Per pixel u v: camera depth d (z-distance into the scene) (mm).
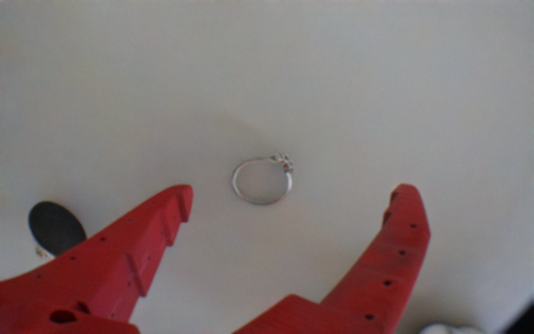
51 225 116
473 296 109
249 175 122
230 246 123
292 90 121
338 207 119
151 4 126
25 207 132
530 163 108
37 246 128
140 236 83
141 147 127
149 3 126
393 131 117
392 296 51
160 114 126
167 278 126
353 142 118
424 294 113
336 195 119
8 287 58
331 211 119
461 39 114
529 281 104
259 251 122
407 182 116
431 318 111
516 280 106
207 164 124
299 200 120
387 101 117
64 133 130
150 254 86
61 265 71
